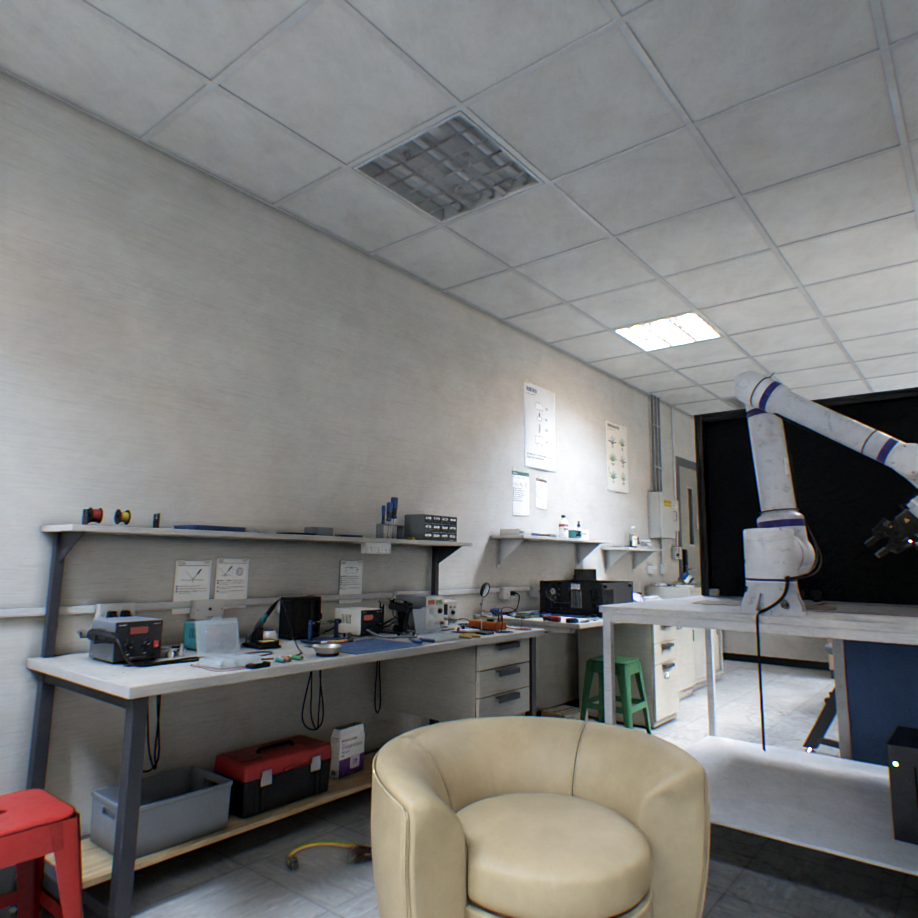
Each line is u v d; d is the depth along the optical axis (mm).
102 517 2151
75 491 2237
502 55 2075
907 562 2863
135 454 2407
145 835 2002
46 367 2199
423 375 3713
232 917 1959
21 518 2105
